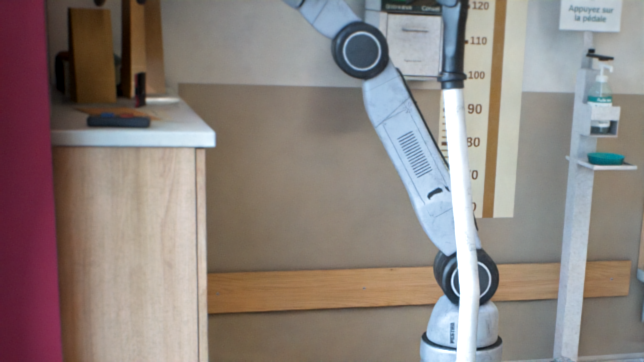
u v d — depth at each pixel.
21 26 1.997
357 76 2.423
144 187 2.214
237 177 3.182
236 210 3.209
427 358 2.660
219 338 3.303
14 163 2.060
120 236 2.227
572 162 3.405
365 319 3.442
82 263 2.217
